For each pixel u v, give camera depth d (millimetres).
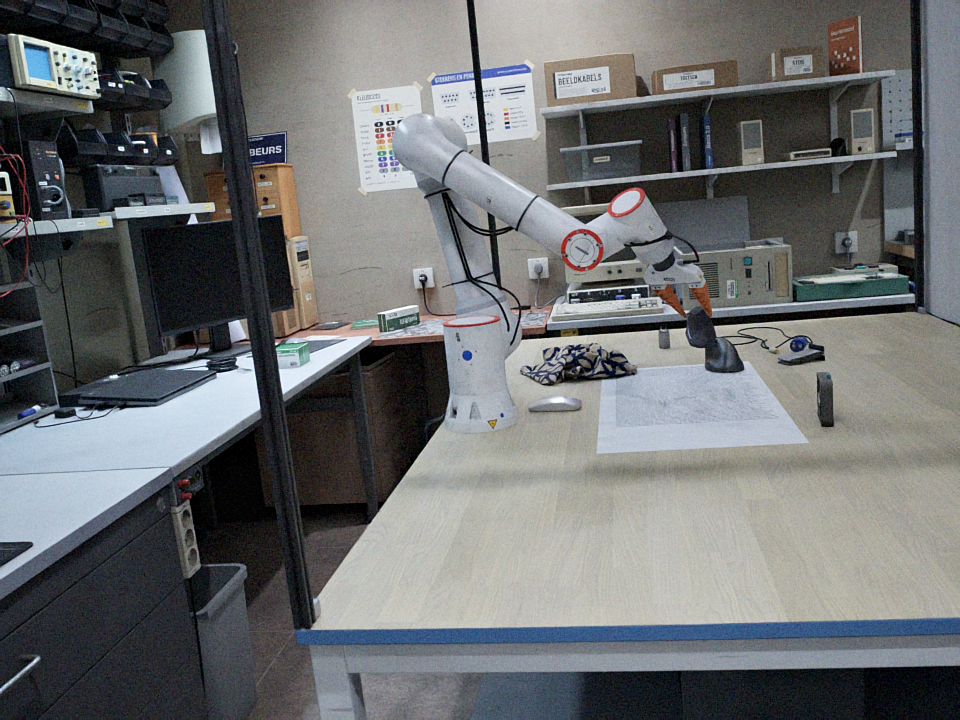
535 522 1187
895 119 3299
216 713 1922
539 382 2048
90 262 2999
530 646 918
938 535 1014
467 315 1788
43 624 1316
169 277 2846
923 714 1466
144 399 2308
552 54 3456
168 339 3494
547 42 3449
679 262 1722
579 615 916
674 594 940
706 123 3188
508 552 1096
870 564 960
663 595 941
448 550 1122
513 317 1857
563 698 1630
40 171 2191
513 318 1852
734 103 3394
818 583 930
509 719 1581
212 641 1910
